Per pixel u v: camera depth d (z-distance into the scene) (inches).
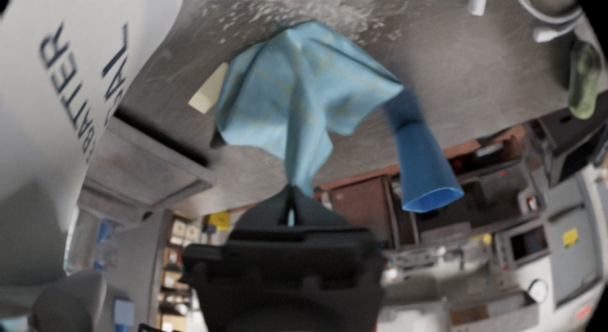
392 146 10.67
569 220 35.55
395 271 79.56
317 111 5.67
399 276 82.26
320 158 8.25
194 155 11.89
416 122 8.55
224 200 18.65
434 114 8.20
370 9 4.64
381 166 12.60
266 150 11.29
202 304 2.52
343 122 9.12
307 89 5.15
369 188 86.04
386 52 5.90
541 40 2.86
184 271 2.65
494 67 5.21
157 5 2.86
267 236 3.02
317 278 2.42
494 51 4.62
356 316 2.57
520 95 5.86
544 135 20.87
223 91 7.55
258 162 12.52
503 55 4.59
